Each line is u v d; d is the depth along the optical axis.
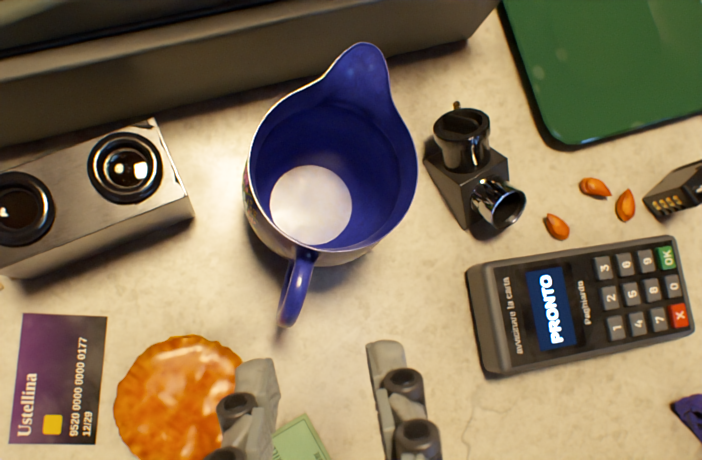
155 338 0.437
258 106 0.469
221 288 0.448
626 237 0.505
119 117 0.436
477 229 0.485
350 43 0.431
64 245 0.362
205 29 0.359
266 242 0.389
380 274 0.468
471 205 0.460
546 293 0.450
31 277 0.409
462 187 0.448
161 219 0.406
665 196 0.485
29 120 0.396
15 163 0.436
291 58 0.425
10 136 0.412
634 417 0.487
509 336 0.438
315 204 0.463
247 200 0.377
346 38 0.420
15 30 0.320
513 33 0.511
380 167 0.433
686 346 0.502
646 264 0.471
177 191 0.373
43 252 0.357
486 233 0.486
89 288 0.434
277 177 0.459
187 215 0.430
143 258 0.442
